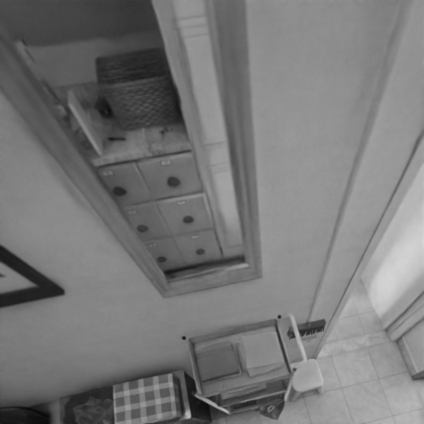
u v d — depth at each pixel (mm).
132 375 1328
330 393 1834
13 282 578
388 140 483
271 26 315
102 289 678
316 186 539
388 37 349
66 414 1273
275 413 1781
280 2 299
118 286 682
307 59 351
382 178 559
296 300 987
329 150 475
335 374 1871
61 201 448
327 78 375
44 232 493
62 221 482
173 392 1229
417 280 1456
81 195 446
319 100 398
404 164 540
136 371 1288
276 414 1784
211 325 1015
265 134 425
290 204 566
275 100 385
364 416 1790
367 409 1803
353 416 1791
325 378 1864
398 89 409
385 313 1863
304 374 1653
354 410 1802
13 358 897
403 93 416
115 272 633
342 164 507
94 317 785
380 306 1902
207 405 1714
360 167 522
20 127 347
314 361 1675
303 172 503
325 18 319
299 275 833
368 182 561
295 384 1635
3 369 953
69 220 483
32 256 536
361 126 449
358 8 318
